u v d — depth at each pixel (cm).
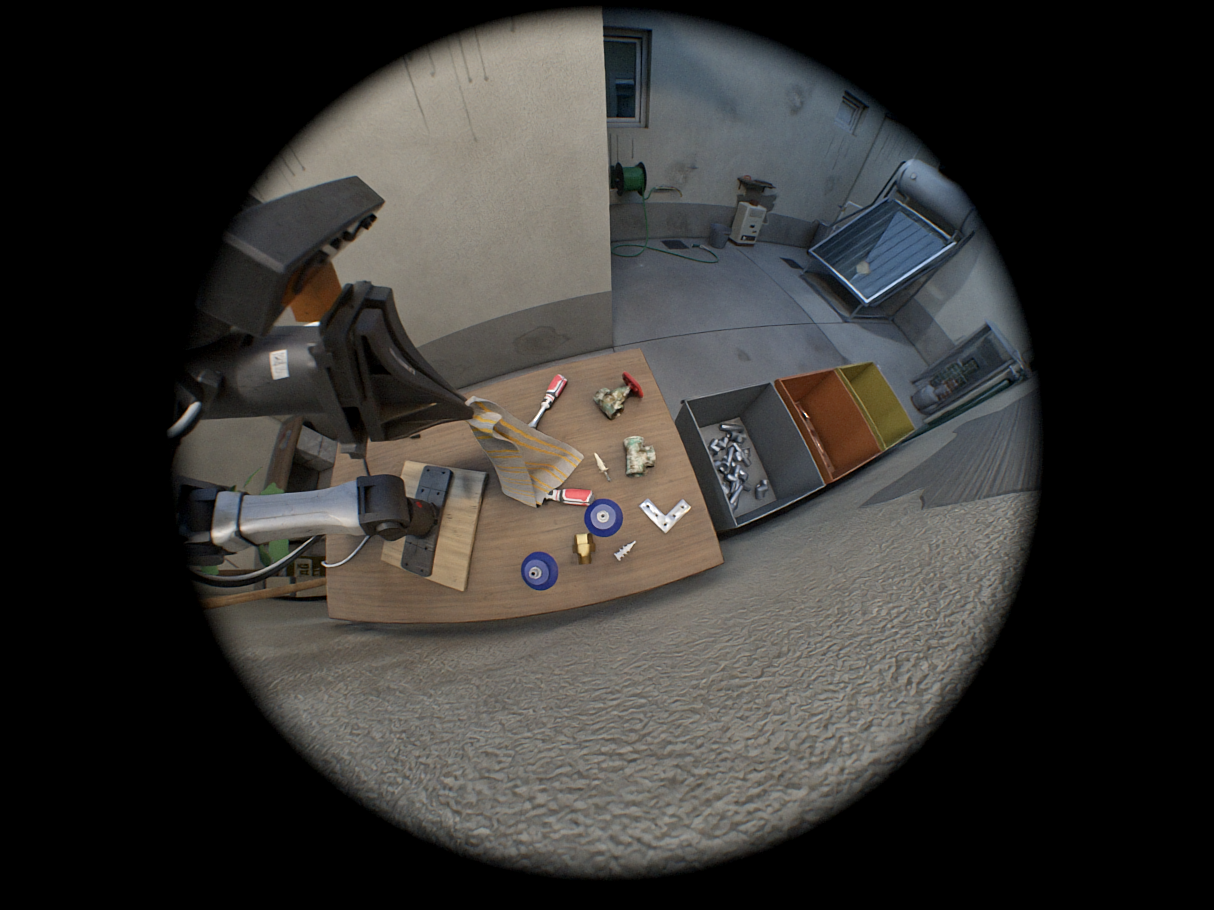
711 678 10.9
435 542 34.0
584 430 42.8
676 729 7.5
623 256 211.6
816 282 204.7
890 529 17.2
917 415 129.9
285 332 6.4
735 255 218.4
